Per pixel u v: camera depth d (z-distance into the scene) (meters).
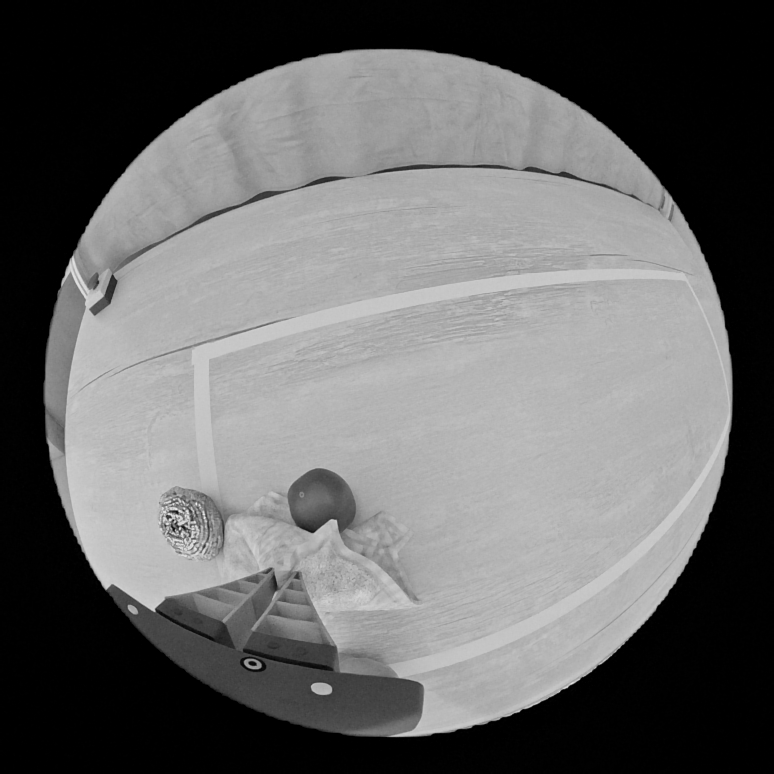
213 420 0.352
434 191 0.514
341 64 0.260
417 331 0.395
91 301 0.394
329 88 0.329
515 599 0.276
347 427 0.350
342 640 0.261
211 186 0.453
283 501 0.310
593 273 0.447
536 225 0.486
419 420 0.353
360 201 0.500
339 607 0.165
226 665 0.052
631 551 0.281
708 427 0.337
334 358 0.381
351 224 0.474
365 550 0.288
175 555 0.287
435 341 0.390
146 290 0.442
